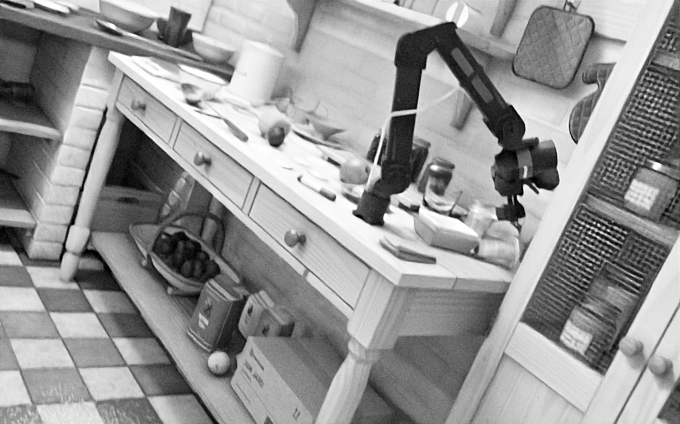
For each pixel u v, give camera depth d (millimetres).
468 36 1645
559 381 1232
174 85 2080
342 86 2313
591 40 1654
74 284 2405
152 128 1995
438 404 1844
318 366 1777
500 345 1331
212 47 2576
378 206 1384
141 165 3085
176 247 2345
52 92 2490
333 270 1340
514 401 1300
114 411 1840
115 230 2673
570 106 1673
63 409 1770
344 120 2279
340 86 2320
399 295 1231
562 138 1674
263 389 1702
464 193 1872
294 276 2365
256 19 2755
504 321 1332
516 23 1819
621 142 1214
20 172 2639
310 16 2476
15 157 2721
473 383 1365
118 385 1955
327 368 1786
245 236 2618
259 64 2339
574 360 1218
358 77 2255
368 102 2207
